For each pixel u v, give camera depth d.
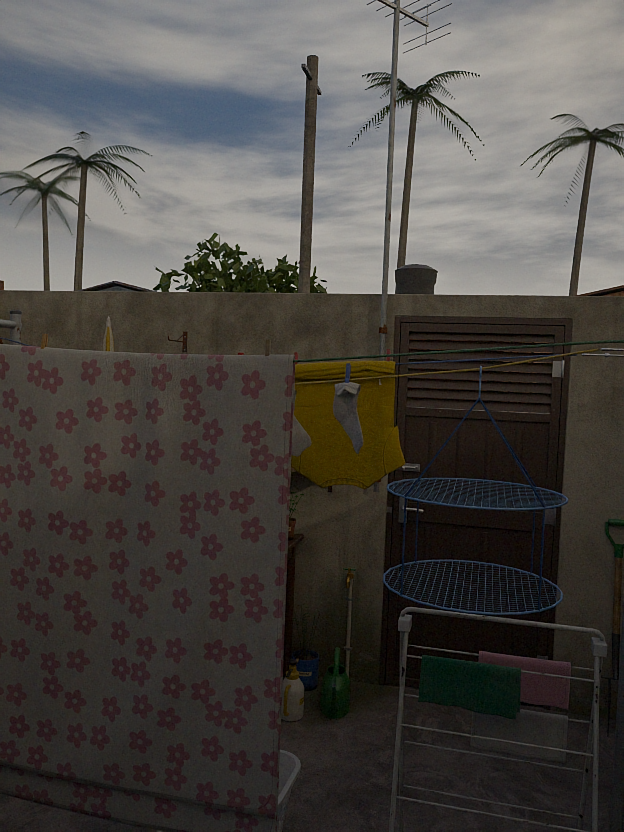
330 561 3.880
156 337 4.087
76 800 1.802
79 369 1.729
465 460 3.697
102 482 1.728
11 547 1.810
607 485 3.511
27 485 1.780
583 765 3.111
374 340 3.772
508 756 3.162
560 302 3.532
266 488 1.627
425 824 2.659
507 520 3.640
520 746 2.224
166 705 1.695
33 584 1.788
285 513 1.618
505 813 2.745
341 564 3.866
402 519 3.771
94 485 1.726
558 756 2.202
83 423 1.728
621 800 2.358
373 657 3.841
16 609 1.812
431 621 3.774
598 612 3.544
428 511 3.739
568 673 2.119
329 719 3.437
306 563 3.915
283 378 1.603
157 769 1.723
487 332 3.628
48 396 1.745
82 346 4.209
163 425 1.672
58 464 1.742
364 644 3.851
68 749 1.784
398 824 2.652
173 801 1.732
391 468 2.341
